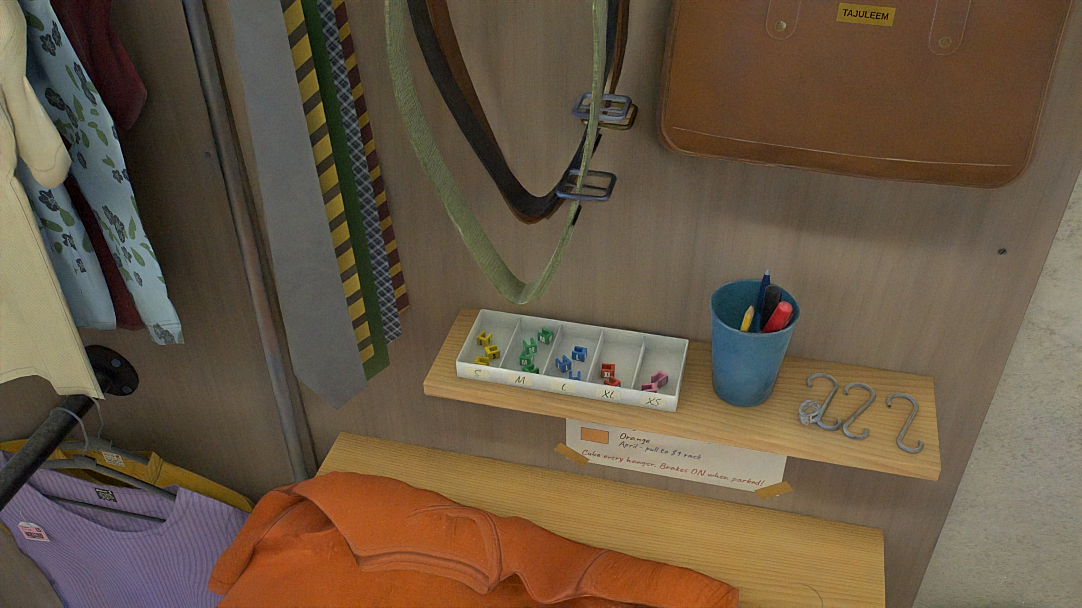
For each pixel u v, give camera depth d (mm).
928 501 1123
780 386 1000
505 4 872
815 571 1121
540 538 1107
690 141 791
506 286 895
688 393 994
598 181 964
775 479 1162
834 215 922
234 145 1051
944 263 924
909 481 1111
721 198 941
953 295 944
